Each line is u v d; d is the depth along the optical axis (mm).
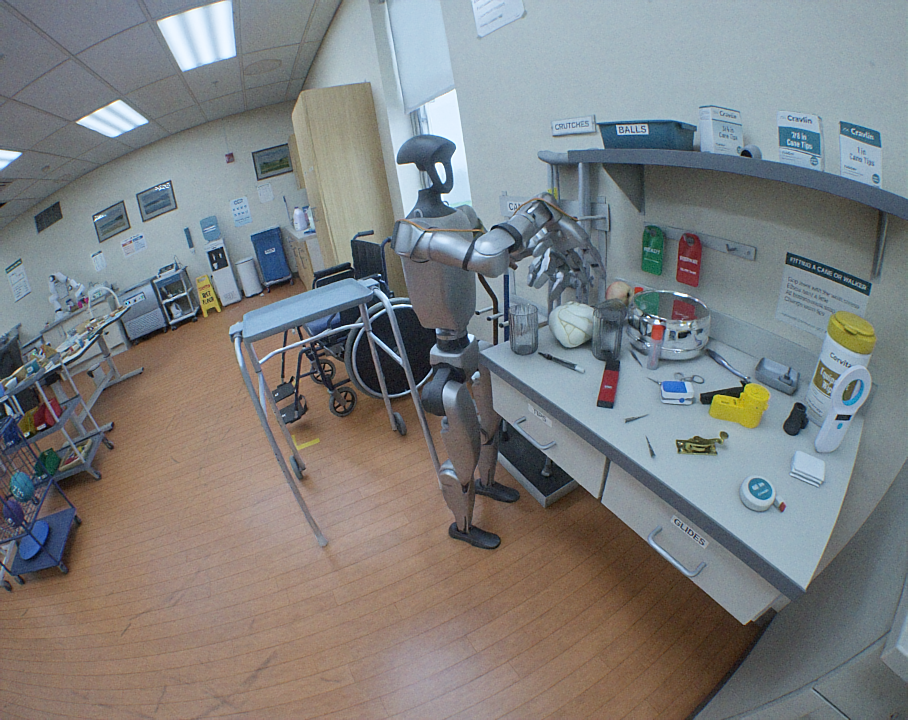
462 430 955
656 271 813
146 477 1752
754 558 296
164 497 1599
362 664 878
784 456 398
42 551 991
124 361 3759
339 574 1199
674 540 450
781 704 189
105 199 3587
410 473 1640
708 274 706
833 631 213
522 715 677
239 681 782
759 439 445
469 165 1443
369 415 2082
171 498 1593
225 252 4582
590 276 1038
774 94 366
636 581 981
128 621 899
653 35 524
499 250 645
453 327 919
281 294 4837
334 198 2242
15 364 2529
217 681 765
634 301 748
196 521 1451
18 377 1333
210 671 795
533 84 935
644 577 984
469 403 967
